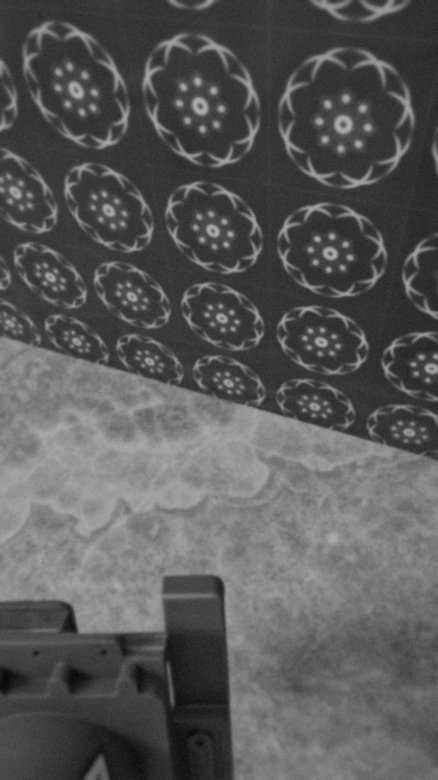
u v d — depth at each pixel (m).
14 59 0.319
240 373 0.470
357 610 0.385
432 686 0.353
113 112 0.321
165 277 0.413
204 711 0.189
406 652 0.367
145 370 0.523
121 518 0.439
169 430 0.492
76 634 0.158
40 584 0.408
